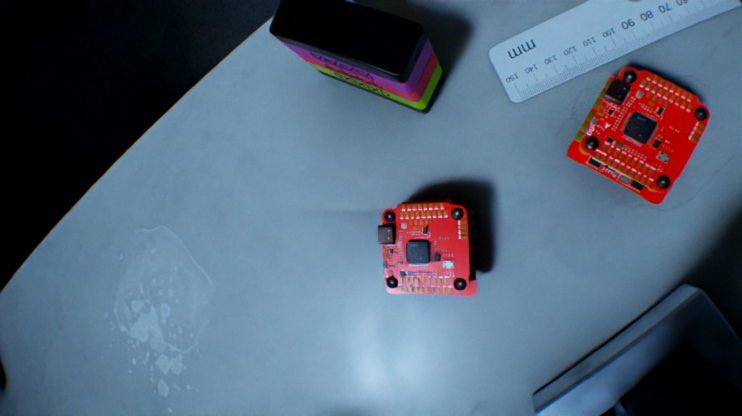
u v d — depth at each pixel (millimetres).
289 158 225
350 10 150
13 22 2136
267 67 232
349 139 211
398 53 144
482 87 185
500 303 181
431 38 194
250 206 235
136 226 274
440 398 191
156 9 1538
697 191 150
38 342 334
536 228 175
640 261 158
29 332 341
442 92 192
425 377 194
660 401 119
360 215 208
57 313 318
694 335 134
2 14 2198
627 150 135
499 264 181
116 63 1630
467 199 187
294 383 223
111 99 1635
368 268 206
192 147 254
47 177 1839
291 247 224
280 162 227
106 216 289
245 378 236
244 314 236
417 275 165
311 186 219
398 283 169
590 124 140
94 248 295
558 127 172
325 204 216
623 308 161
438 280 162
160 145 266
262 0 1325
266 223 231
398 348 199
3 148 2075
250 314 235
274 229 229
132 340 277
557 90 172
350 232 210
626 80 134
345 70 176
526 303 176
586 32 165
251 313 234
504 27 181
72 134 1752
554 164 173
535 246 175
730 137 144
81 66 1742
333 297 214
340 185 213
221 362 243
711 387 111
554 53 171
